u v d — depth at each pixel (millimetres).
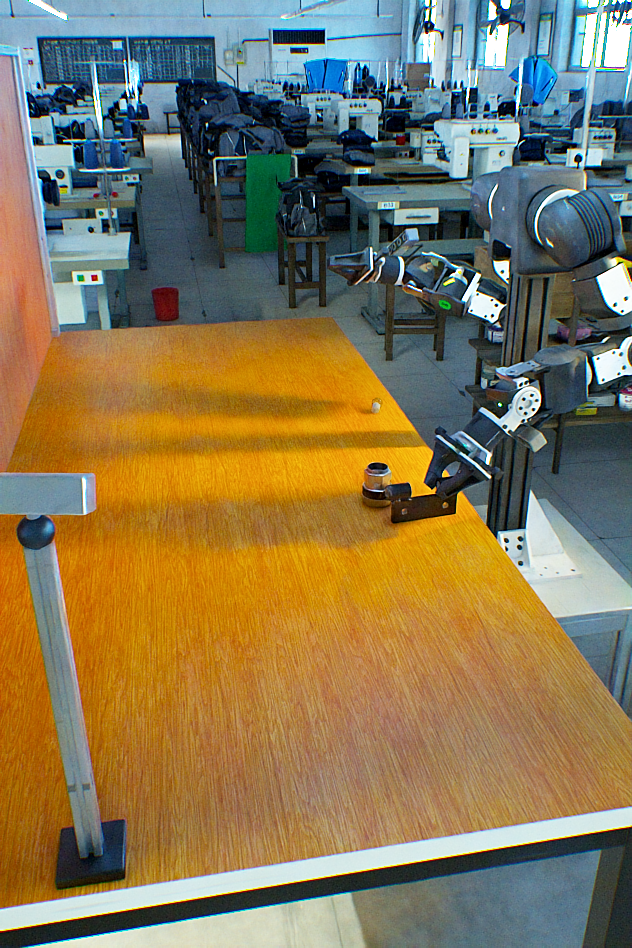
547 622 1099
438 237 5775
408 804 831
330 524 1336
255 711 952
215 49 18331
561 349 1339
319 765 878
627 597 1626
